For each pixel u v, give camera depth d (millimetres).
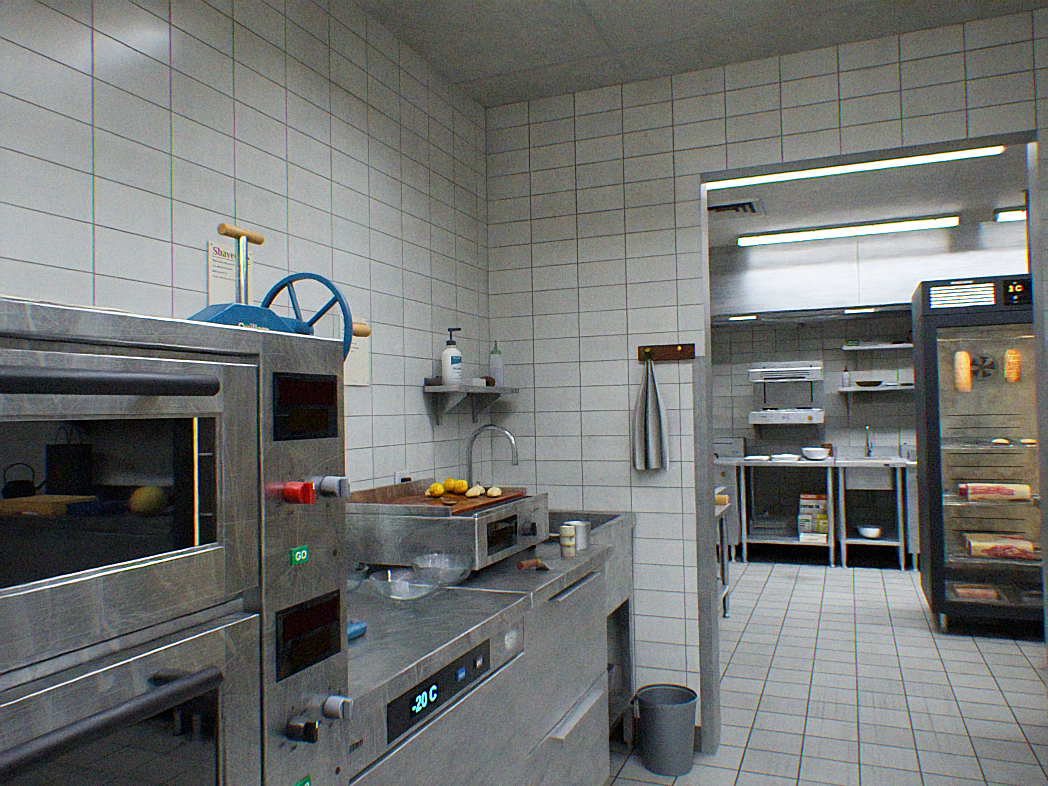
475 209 3262
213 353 916
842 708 3399
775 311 6251
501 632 1732
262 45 2082
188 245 1827
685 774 2817
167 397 807
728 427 7367
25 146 1468
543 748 1952
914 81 2752
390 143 2660
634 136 3128
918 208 5269
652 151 3100
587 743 2270
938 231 5796
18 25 1462
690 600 3015
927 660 4009
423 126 2875
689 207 3041
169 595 803
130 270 1677
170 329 818
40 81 1499
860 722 3246
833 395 7027
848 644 4303
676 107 3067
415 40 2750
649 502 3081
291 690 977
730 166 2985
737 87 2980
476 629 1573
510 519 2192
